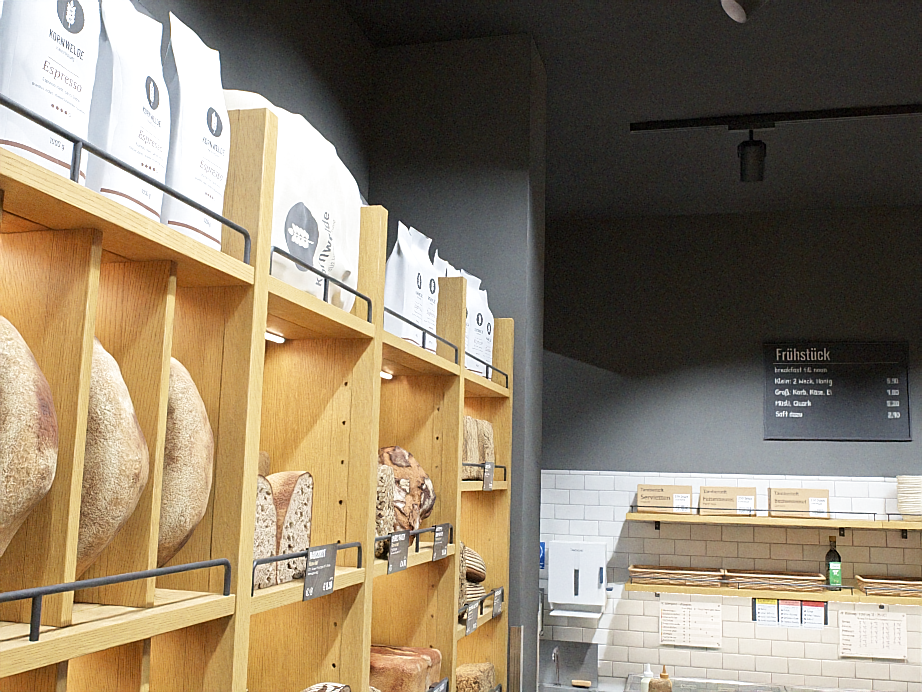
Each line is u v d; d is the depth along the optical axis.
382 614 2.012
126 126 0.903
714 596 4.349
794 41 2.769
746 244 4.549
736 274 4.541
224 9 1.972
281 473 1.302
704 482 4.439
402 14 2.684
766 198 4.331
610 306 4.687
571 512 4.588
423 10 2.658
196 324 1.112
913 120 3.336
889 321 4.317
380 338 1.530
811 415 4.346
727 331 4.512
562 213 4.688
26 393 0.740
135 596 0.925
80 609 0.898
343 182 1.429
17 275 0.863
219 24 1.951
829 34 2.716
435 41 2.849
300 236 1.290
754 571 4.280
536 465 2.782
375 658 1.823
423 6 2.634
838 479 4.277
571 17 2.673
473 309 2.378
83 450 0.829
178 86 1.032
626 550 4.490
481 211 2.728
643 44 2.826
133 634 0.854
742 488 4.180
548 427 4.682
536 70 2.854
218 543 1.062
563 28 2.741
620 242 4.721
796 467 4.335
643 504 4.288
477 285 2.472
